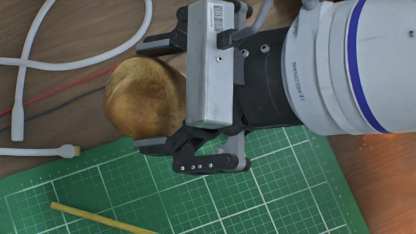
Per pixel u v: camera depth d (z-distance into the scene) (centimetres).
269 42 65.7
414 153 97.8
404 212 95.3
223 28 64.1
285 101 64.7
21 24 101.8
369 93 59.3
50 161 96.1
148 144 74.0
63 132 97.3
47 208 93.8
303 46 62.2
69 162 95.7
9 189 94.4
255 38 67.1
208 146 96.8
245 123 68.7
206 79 62.7
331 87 60.8
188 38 65.1
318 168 96.3
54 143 96.9
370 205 95.5
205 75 62.8
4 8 102.5
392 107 59.2
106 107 75.7
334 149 97.6
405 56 57.2
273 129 97.8
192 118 63.3
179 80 76.6
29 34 100.5
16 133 95.9
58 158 96.3
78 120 97.9
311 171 96.2
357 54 59.2
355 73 59.4
